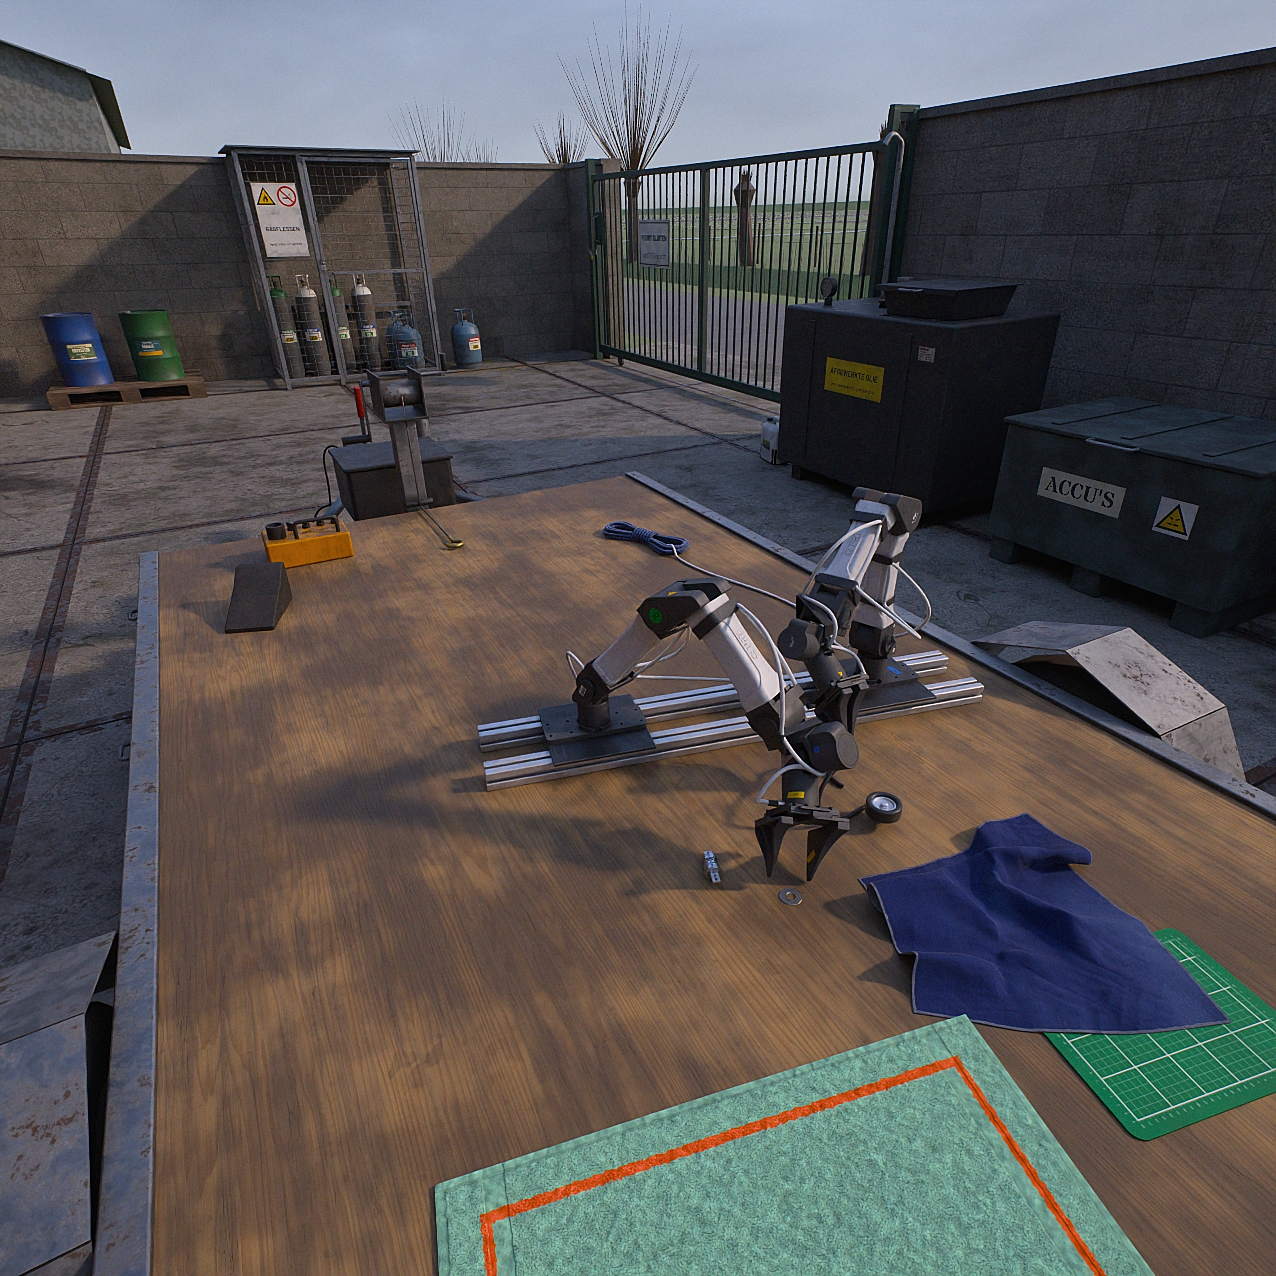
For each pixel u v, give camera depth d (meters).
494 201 8.809
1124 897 1.221
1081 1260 0.808
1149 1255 0.816
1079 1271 0.800
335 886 1.269
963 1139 0.907
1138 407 3.507
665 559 2.445
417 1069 0.995
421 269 7.882
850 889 1.241
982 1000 1.060
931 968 1.079
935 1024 1.032
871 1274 0.797
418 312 8.891
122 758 1.666
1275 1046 1.007
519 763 1.487
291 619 2.123
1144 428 3.215
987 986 1.067
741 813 1.401
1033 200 4.345
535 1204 0.856
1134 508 3.070
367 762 1.555
